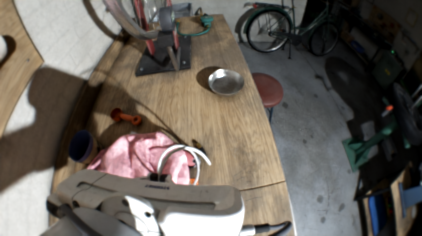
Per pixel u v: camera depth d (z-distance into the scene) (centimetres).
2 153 8.2
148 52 60.1
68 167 28.9
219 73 47.9
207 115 41.1
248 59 201.1
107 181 12.7
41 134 22.1
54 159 25.4
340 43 256.1
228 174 31.7
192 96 45.3
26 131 16.9
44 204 16.7
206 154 34.7
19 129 14.7
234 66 52.9
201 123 39.7
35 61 18.6
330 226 76.1
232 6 179.4
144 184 13.9
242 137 36.9
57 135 28.3
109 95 47.8
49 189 20.4
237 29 210.8
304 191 100.0
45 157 22.2
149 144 31.7
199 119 40.5
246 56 205.5
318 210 87.7
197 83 48.4
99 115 42.7
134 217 8.7
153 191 12.8
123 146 32.3
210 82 45.9
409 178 36.8
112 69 57.4
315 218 84.2
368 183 87.8
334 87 167.8
